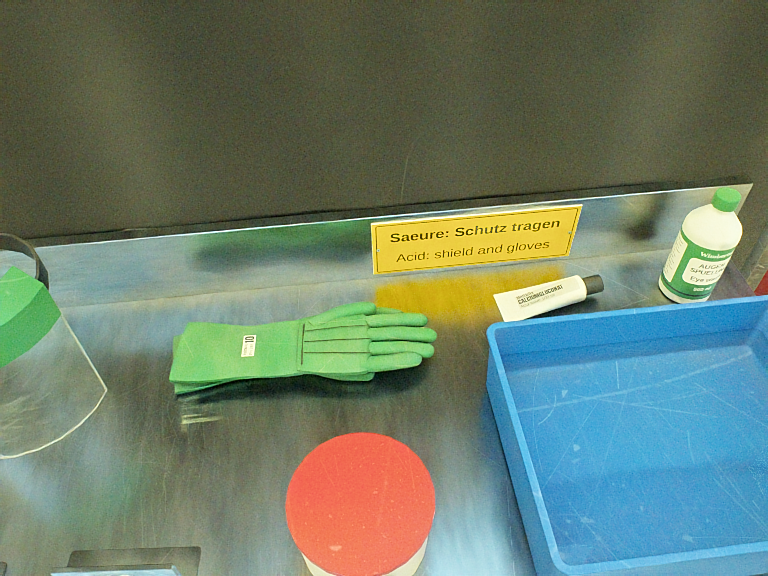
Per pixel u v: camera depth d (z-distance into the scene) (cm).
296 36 78.9
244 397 81.7
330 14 76.2
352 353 81.5
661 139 96.4
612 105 88.3
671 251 89.2
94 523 70.8
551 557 56.8
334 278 94.8
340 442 67.7
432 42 78.9
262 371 80.6
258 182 93.0
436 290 93.8
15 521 71.1
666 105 91.7
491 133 92.8
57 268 87.1
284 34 78.6
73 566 67.2
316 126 88.3
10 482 74.3
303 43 79.5
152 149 85.4
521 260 96.7
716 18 83.5
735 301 76.9
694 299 89.7
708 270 85.4
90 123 83.9
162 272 89.9
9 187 88.0
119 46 74.7
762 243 115.1
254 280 93.2
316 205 98.7
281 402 81.1
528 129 91.9
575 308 91.0
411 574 66.0
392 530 61.2
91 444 77.5
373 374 82.3
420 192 96.0
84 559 67.7
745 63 88.5
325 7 75.6
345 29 77.2
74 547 69.1
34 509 72.1
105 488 73.6
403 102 84.2
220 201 93.0
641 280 94.4
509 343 77.2
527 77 86.2
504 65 85.1
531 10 79.6
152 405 81.2
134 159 87.5
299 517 62.2
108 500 72.6
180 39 75.0
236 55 78.8
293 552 68.3
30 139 84.5
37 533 70.2
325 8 75.7
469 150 94.0
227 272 91.3
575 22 79.7
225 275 91.7
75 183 90.7
